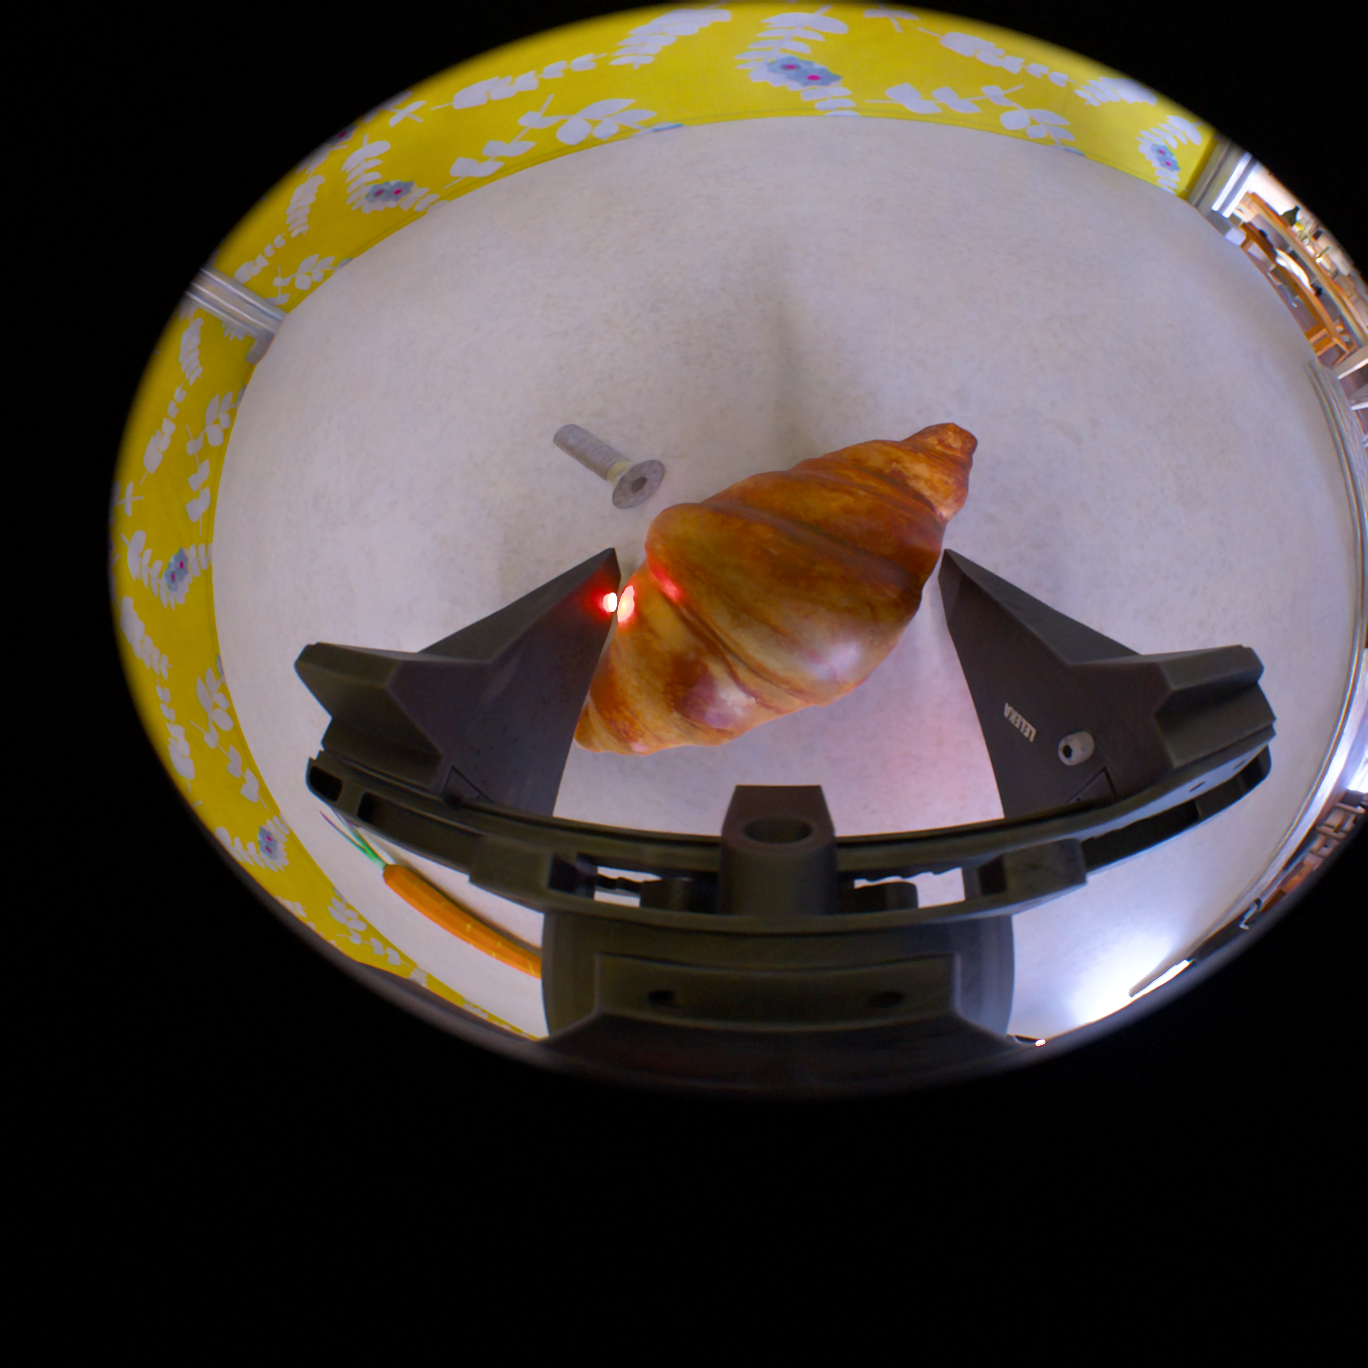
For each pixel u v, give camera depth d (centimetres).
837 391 15.0
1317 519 13.0
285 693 15.6
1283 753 11.7
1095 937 11.4
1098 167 16.0
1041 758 7.8
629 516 15.0
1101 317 14.7
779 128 17.2
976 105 13.2
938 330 15.0
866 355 15.1
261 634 16.1
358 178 7.7
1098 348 14.6
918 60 7.6
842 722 14.0
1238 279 14.5
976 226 15.5
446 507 15.5
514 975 12.8
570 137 16.2
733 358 15.3
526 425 15.6
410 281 17.5
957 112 14.9
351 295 18.3
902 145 16.5
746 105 15.8
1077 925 11.8
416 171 12.2
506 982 12.6
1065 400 14.5
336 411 16.8
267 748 15.5
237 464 18.0
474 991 11.9
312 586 15.9
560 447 14.7
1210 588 13.4
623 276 16.1
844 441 14.8
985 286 15.1
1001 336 14.9
